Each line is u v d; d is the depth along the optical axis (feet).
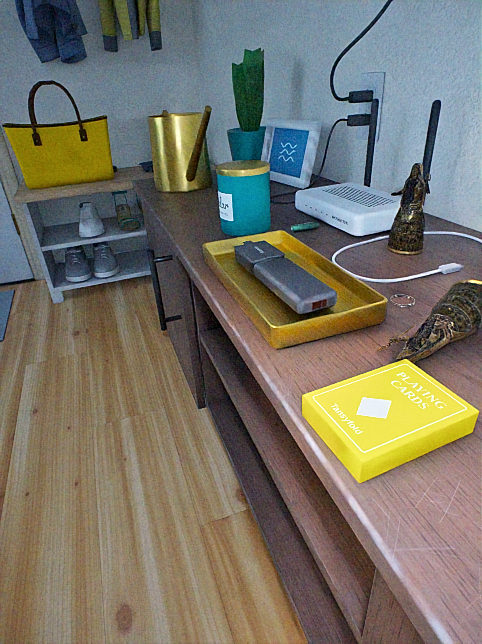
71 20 4.788
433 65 2.068
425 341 1.100
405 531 0.717
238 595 2.327
